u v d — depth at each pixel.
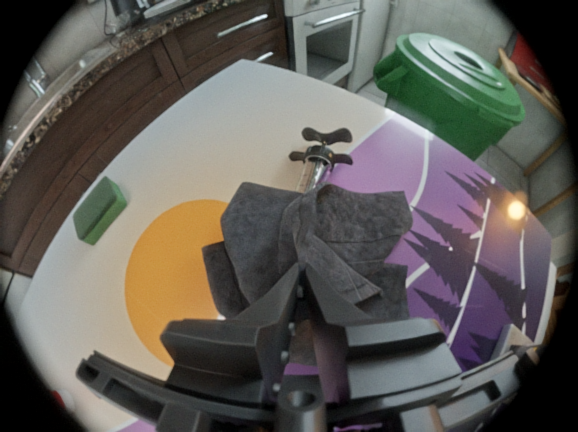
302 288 0.106
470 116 0.444
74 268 0.225
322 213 0.198
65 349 0.168
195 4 0.359
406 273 0.180
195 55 0.460
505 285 0.166
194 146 0.296
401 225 0.203
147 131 0.332
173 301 0.202
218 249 0.213
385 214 0.215
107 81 0.318
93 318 0.192
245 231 0.191
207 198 0.253
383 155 0.260
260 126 0.299
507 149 1.103
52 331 0.178
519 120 0.363
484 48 0.736
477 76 0.399
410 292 0.186
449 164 0.247
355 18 0.809
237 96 0.341
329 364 0.060
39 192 0.292
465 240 0.200
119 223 0.251
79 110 0.298
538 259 0.166
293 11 0.540
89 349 0.172
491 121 0.390
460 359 0.143
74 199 0.391
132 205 0.262
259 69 0.380
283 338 0.076
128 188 0.277
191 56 0.459
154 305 0.200
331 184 0.197
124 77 0.351
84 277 0.218
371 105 0.305
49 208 0.328
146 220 0.249
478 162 1.119
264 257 0.180
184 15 0.325
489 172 1.078
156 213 0.252
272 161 0.268
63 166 0.330
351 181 0.246
